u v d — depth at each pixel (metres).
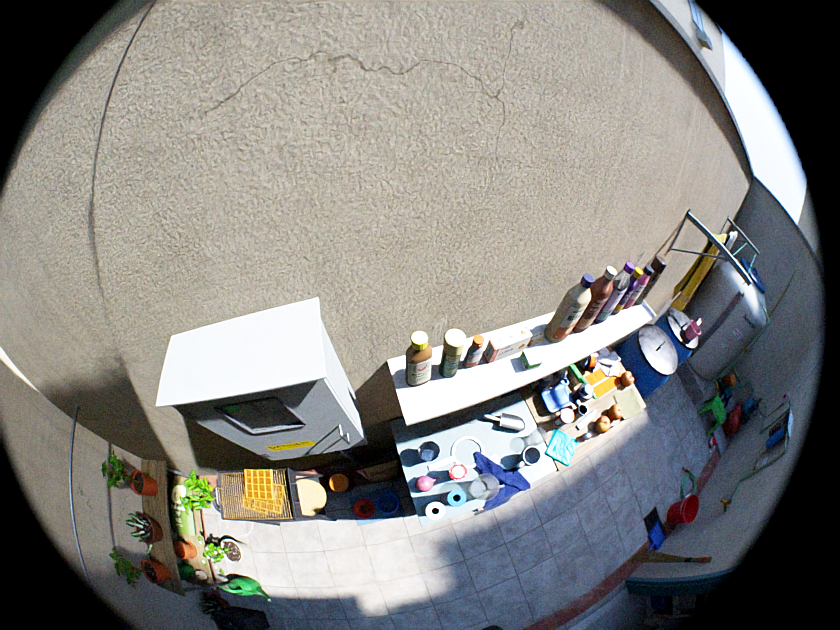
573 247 0.621
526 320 0.833
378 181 0.377
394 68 0.251
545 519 1.302
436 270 0.552
